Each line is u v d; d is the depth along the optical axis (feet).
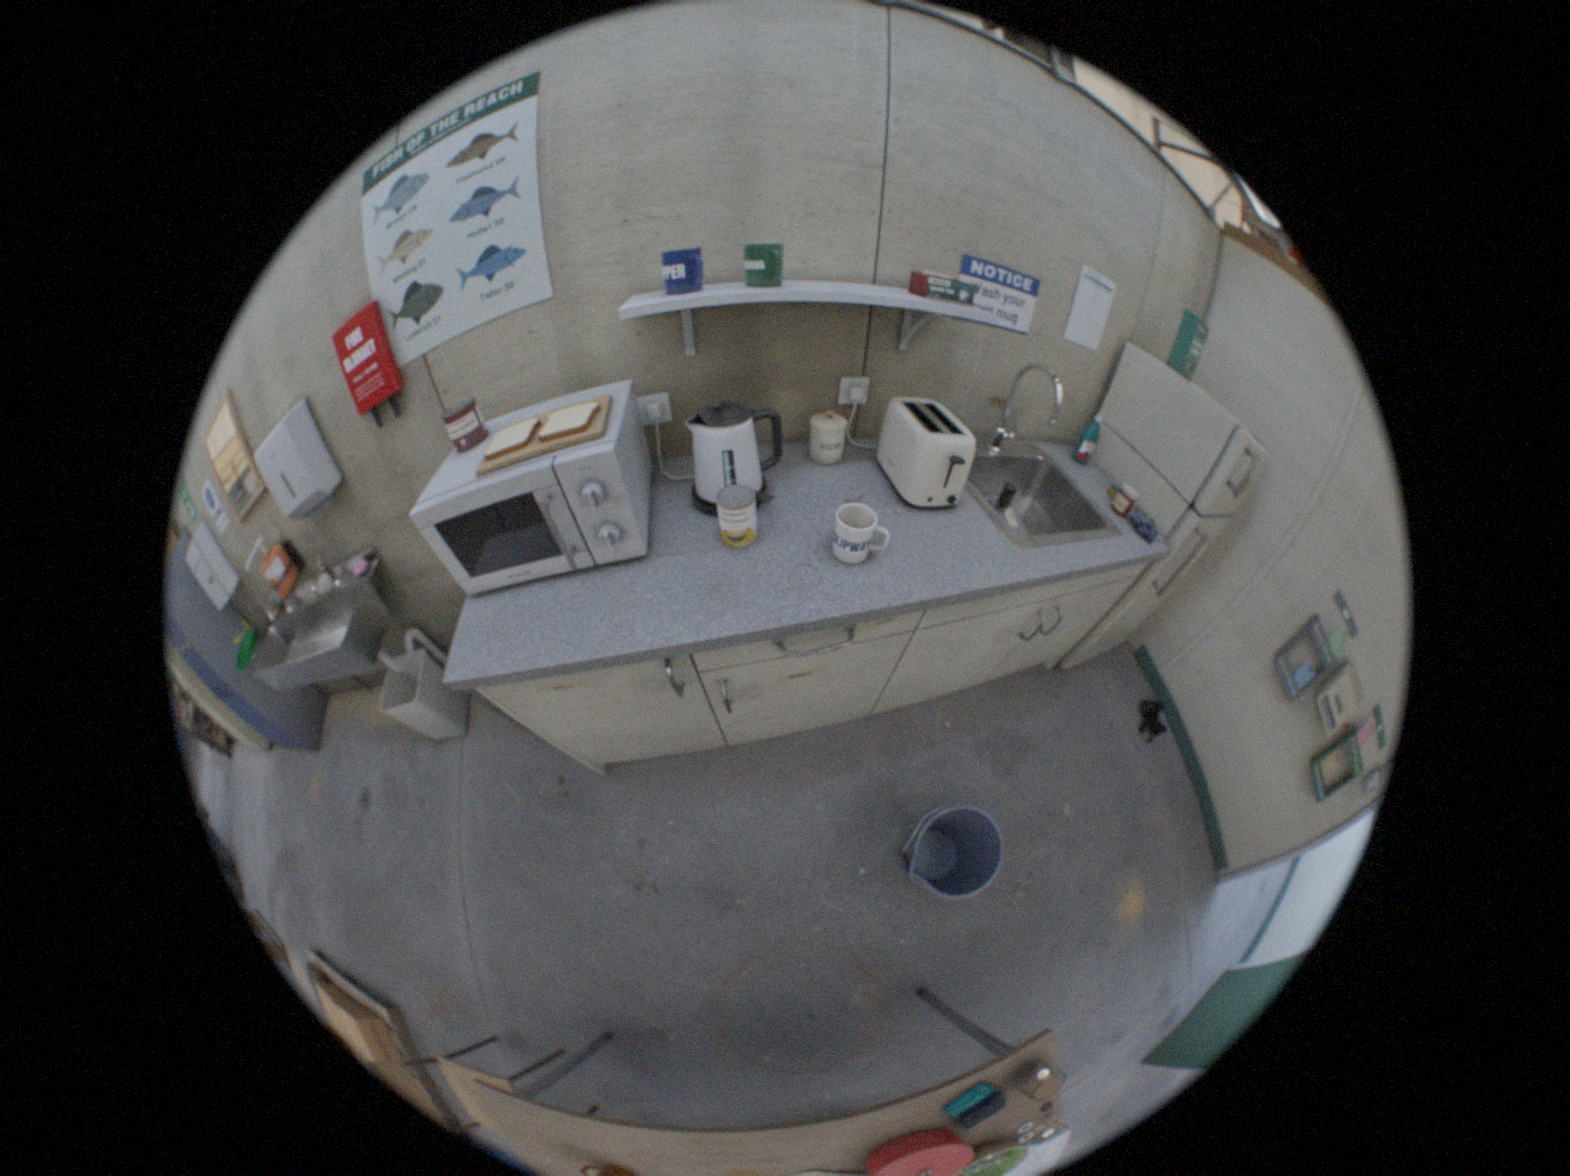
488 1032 1.604
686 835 3.985
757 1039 2.406
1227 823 2.740
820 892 3.622
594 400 2.119
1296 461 1.424
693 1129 0.633
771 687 3.169
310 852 1.984
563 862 3.588
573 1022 2.197
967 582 2.458
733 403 2.440
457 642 2.060
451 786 3.893
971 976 2.794
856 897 3.576
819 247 2.020
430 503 1.624
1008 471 3.764
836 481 3.082
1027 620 3.445
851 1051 2.274
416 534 2.887
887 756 4.638
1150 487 3.083
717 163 1.315
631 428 2.319
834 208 1.747
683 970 2.945
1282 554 2.080
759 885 3.664
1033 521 3.802
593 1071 1.710
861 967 3.027
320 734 3.609
